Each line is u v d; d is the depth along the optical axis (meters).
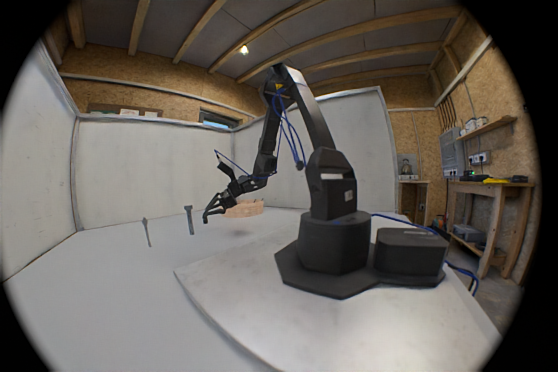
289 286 0.172
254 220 0.644
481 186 0.369
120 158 0.541
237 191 0.466
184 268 0.214
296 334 0.092
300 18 0.784
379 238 0.161
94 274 0.134
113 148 0.498
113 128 0.475
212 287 0.171
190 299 0.155
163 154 0.766
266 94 0.309
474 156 0.503
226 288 0.171
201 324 0.114
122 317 0.084
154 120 0.668
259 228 0.519
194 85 1.469
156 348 0.066
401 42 0.703
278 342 0.085
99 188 0.451
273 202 0.996
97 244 0.259
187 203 0.920
